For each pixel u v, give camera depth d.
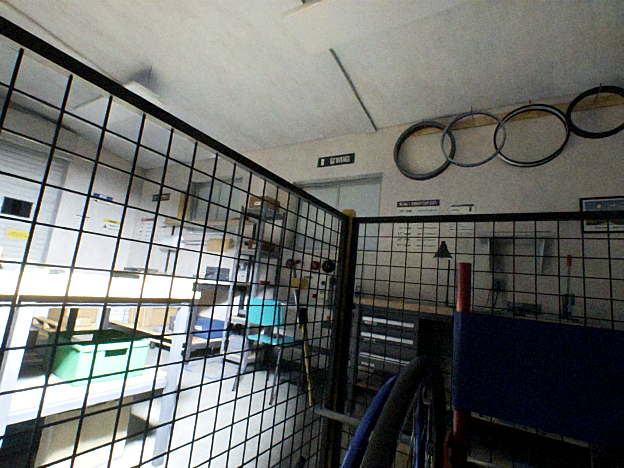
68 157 4.650
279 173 4.150
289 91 3.178
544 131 2.696
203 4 2.404
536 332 0.465
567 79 2.513
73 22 2.779
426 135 3.224
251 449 1.789
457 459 0.489
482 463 0.756
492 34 2.257
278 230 3.974
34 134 4.312
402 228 3.162
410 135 3.293
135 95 0.477
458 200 2.945
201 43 2.771
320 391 2.900
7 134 4.078
